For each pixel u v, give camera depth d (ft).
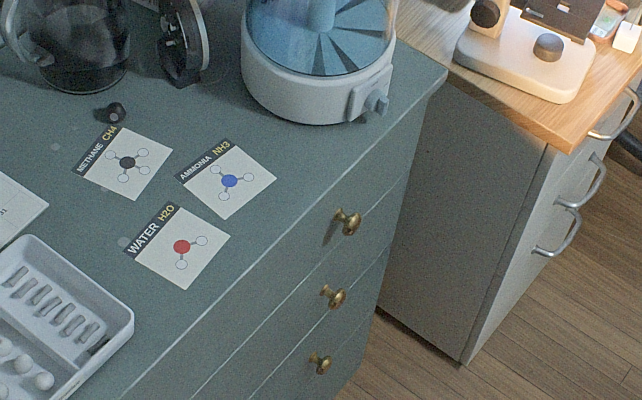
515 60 5.075
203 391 4.273
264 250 3.861
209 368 4.175
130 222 3.874
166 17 4.214
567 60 5.110
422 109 4.636
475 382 6.885
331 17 3.757
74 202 3.902
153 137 4.120
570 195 6.416
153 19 4.498
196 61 4.144
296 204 3.998
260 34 3.997
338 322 5.503
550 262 7.511
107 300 3.598
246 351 4.456
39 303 3.628
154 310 3.668
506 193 5.506
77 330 3.582
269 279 4.182
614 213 7.832
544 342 7.116
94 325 3.566
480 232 5.849
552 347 7.099
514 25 5.218
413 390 6.806
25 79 4.229
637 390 6.970
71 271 3.642
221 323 3.999
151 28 4.466
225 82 4.327
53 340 3.551
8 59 4.283
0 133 4.056
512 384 6.904
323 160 4.137
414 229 6.226
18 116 4.114
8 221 3.811
